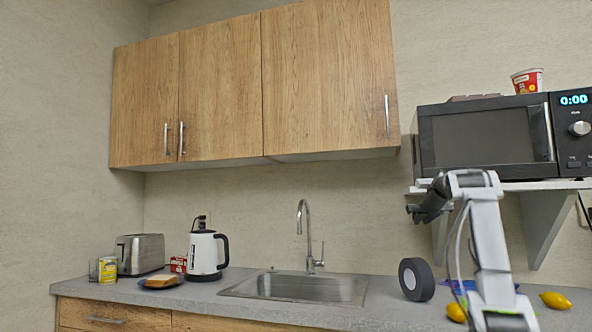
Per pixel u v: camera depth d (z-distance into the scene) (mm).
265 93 1472
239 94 1521
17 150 1345
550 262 1283
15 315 1300
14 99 1347
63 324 1414
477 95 1155
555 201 1066
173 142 1628
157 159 1653
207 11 2036
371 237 1537
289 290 1521
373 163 1571
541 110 993
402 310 1002
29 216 1374
